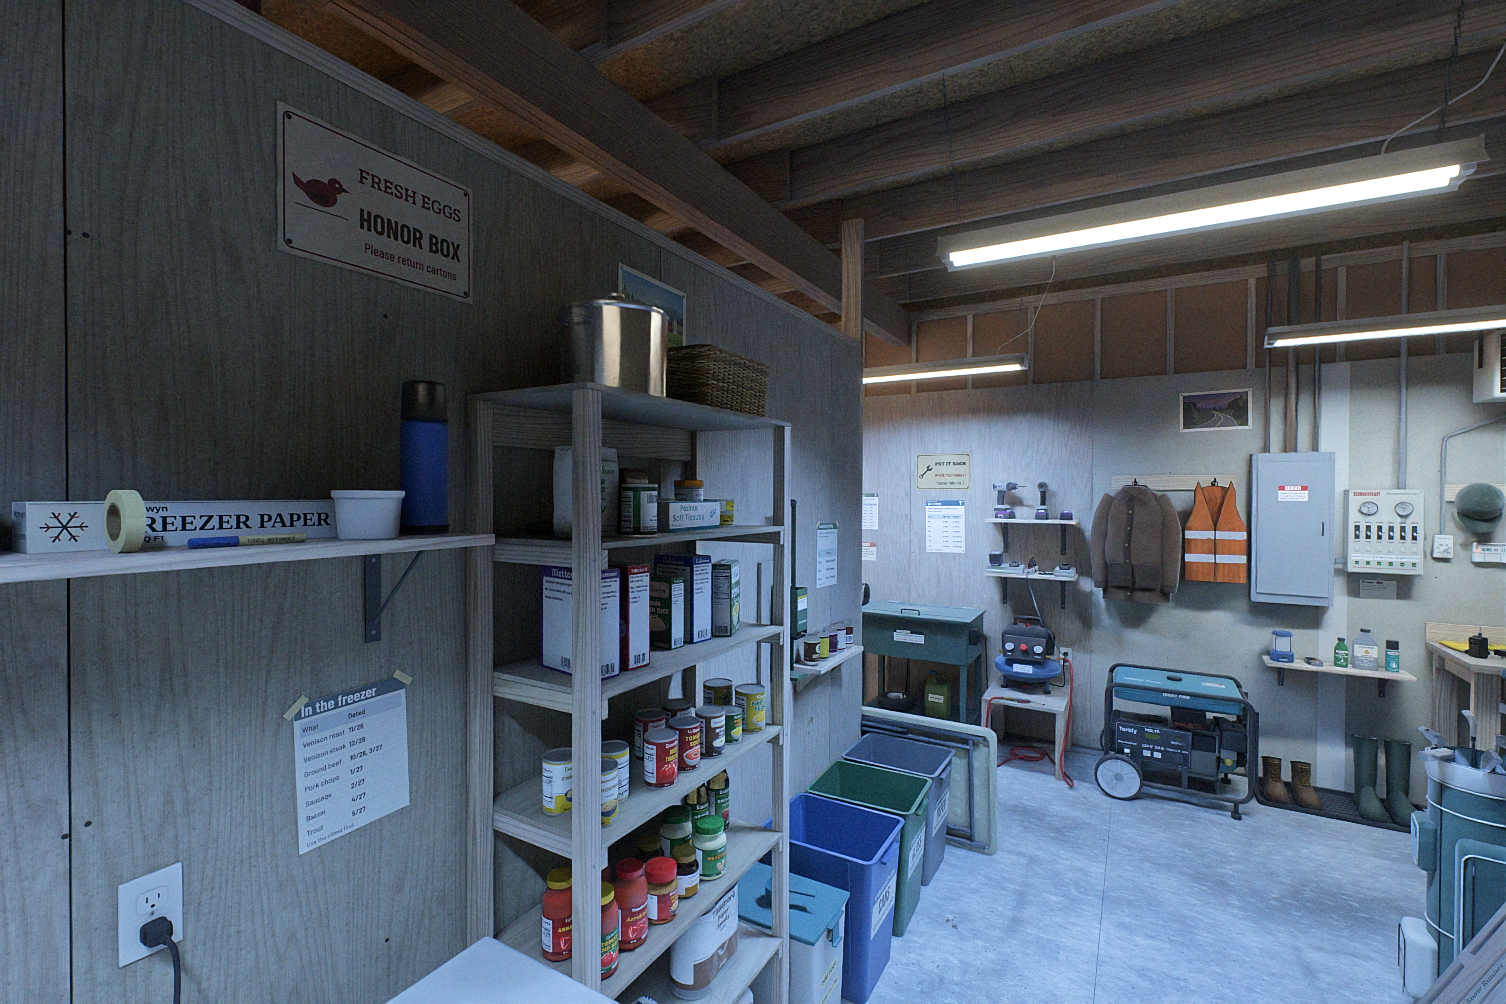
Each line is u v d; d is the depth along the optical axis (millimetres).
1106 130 2890
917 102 2687
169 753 945
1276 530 3779
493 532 1416
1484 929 1761
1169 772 4008
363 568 1179
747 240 2924
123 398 899
